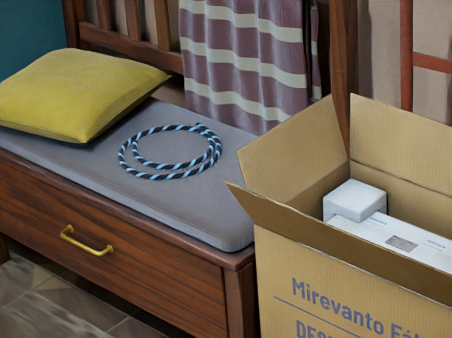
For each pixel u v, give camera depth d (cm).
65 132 277.1
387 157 240.3
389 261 200.7
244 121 287.2
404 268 199.2
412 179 237.8
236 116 289.4
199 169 268.0
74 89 282.8
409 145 235.1
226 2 274.3
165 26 295.0
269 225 224.8
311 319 229.8
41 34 322.3
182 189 263.0
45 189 288.4
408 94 232.2
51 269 321.0
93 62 295.8
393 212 245.3
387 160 240.6
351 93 240.6
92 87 284.1
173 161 273.8
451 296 197.3
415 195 239.0
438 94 258.6
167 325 296.8
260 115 282.6
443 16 248.6
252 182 228.8
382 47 264.1
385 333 216.6
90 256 286.9
